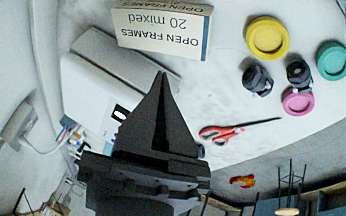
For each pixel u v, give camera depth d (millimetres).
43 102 544
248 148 462
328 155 1620
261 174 2510
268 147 427
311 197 2194
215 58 297
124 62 313
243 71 295
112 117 345
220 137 449
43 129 653
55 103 606
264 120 362
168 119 129
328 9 151
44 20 291
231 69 302
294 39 212
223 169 2777
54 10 302
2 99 303
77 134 714
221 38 264
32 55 350
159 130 135
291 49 226
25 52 315
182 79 362
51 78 476
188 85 369
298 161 1933
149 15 232
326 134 1416
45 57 381
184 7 225
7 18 203
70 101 368
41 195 1043
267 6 196
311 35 193
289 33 210
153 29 248
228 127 419
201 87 360
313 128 318
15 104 370
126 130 110
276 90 294
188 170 110
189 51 257
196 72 336
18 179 552
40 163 784
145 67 327
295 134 354
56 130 768
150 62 338
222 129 425
